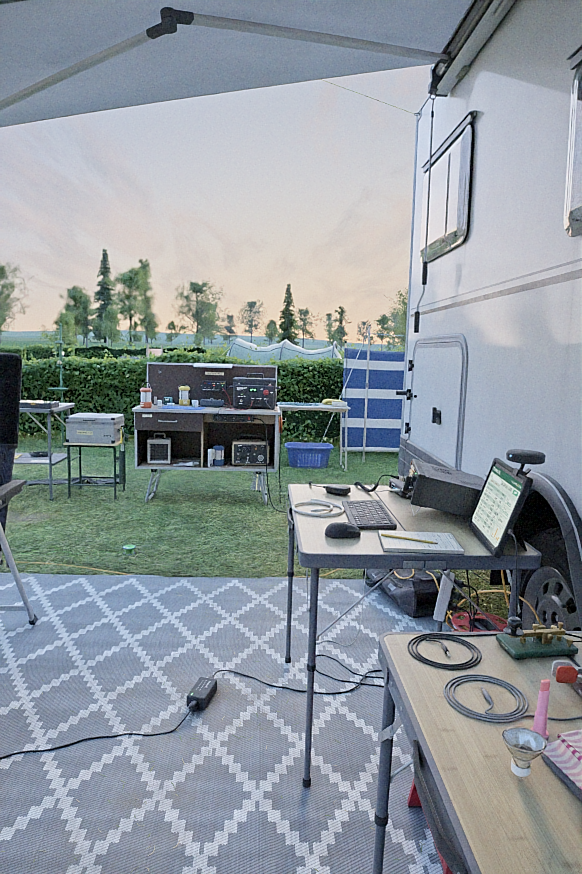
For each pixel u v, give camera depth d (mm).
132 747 1757
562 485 1733
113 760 1699
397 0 2201
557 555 1852
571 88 1695
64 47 2163
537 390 1909
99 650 2332
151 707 1966
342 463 6510
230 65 2499
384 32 2433
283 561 3412
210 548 3610
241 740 1810
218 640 2453
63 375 7158
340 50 2530
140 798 1550
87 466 5992
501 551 1455
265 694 2065
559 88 1768
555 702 845
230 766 1691
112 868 1325
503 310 2197
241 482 5489
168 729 1851
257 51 2418
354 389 6929
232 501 4766
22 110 2629
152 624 2572
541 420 1877
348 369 6891
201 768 1678
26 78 2351
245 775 1655
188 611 2716
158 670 2200
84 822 1458
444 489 1770
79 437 4619
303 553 1476
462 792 662
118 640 2417
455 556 1483
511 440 2105
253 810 1523
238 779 1638
